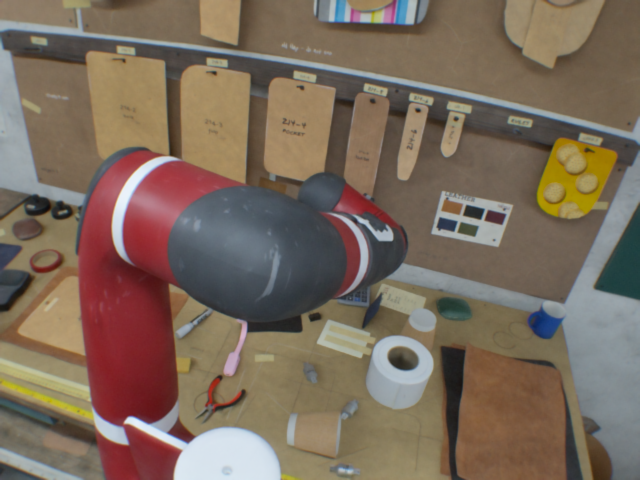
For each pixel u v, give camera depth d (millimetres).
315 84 1218
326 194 740
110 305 441
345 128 1326
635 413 1724
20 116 1547
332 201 738
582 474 1066
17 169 1695
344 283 434
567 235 1359
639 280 1376
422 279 1577
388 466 1044
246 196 353
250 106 1348
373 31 1155
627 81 1076
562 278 1447
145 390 498
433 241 1477
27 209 1598
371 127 1252
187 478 336
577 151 1160
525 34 1031
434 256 1506
